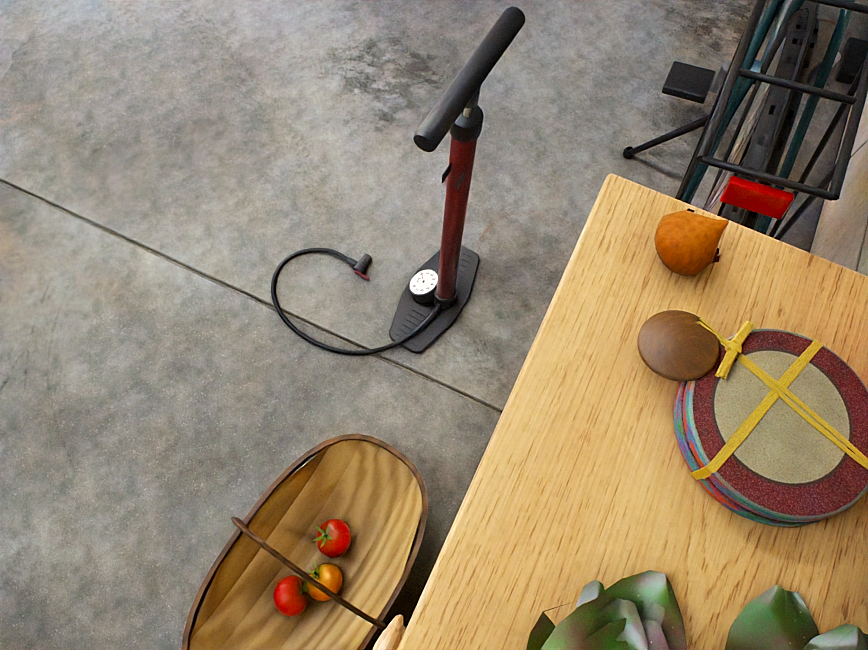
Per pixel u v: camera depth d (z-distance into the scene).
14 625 1.147
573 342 0.396
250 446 1.270
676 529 0.358
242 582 1.118
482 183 1.494
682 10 1.696
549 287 1.403
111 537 1.204
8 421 1.278
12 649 1.134
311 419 1.291
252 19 1.656
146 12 1.659
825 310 0.406
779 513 0.340
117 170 1.488
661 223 0.398
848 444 0.352
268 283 1.394
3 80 1.574
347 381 1.320
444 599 0.343
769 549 0.355
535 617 0.340
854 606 0.345
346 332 1.358
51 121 1.533
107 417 1.284
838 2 0.726
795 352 0.372
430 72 1.606
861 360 0.395
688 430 0.359
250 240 1.430
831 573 0.351
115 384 1.309
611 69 1.620
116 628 1.150
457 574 0.347
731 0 1.713
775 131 0.709
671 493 0.364
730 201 0.677
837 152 1.547
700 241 0.384
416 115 1.558
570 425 0.377
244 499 1.234
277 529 1.152
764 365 0.369
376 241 1.435
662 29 1.671
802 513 0.340
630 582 0.338
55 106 1.549
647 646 0.310
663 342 0.370
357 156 1.513
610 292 0.408
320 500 1.182
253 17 1.659
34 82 1.573
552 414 0.379
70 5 1.663
